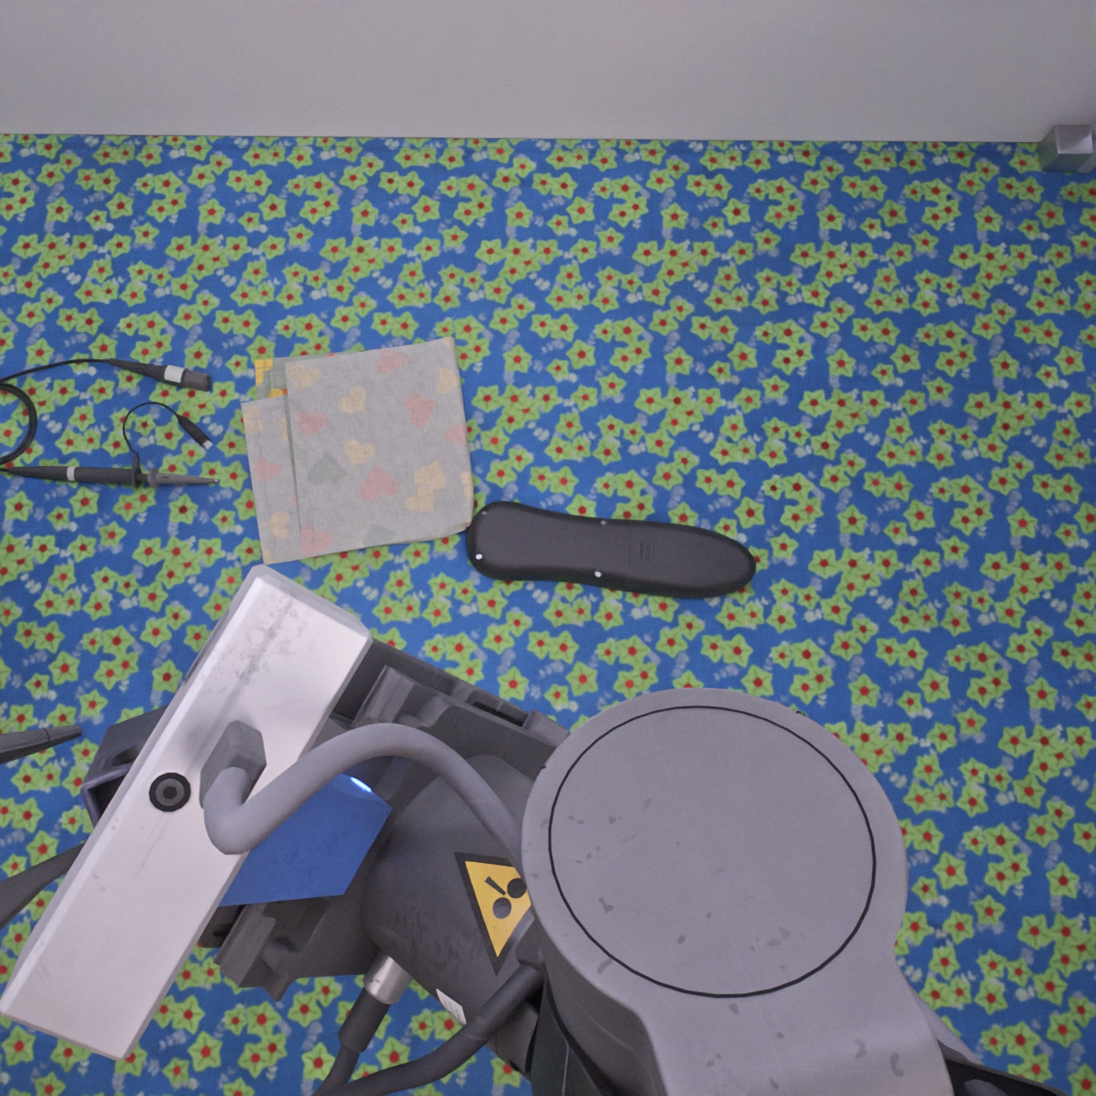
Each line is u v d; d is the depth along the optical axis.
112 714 0.701
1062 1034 0.641
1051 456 0.735
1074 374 0.750
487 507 0.706
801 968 0.125
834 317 0.765
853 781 0.145
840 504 0.729
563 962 0.134
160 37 0.701
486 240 0.786
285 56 0.717
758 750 0.151
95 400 0.758
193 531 0.732
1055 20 0.667
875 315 0.764
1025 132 0.786
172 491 0.740
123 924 0.166
